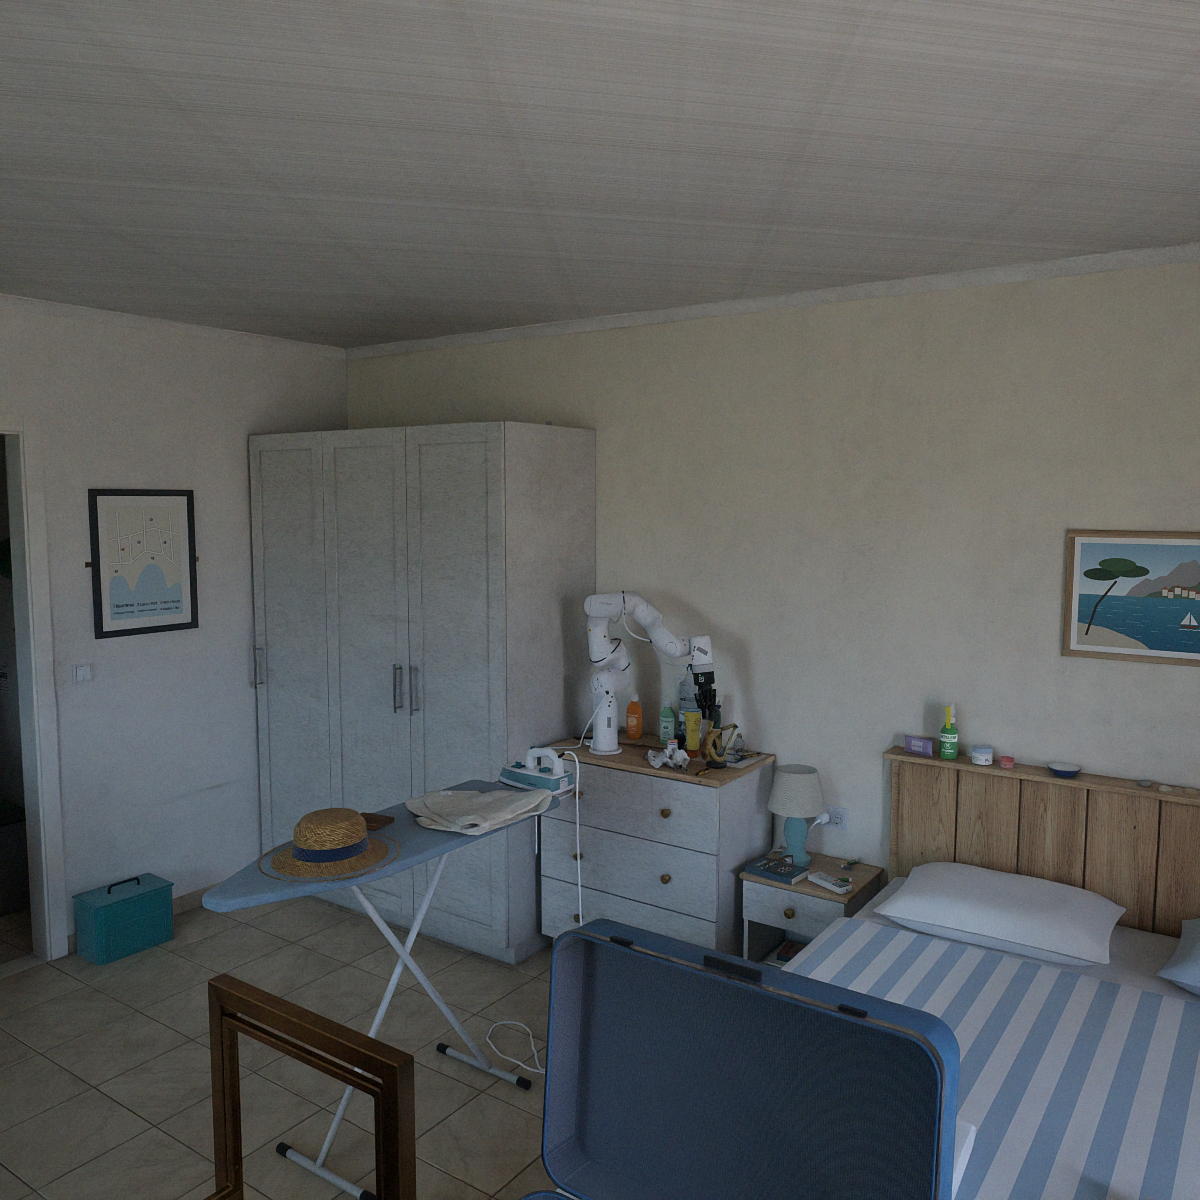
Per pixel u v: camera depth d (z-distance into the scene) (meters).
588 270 3.234
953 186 2.363
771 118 1.944
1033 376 3.174
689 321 3.860
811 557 3.650
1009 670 3.285
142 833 4.224
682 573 3.966
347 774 4.311
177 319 4.129
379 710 4.164
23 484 3.753
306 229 2.750
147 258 3.085
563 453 3.972
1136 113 1.916
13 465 3.775
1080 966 2.810
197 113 1.925
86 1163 2.735
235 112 1.920
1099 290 3.048
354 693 4.245
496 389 4.438
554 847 3.873
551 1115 1.721
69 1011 3.542
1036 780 3.145
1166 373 2.965
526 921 3.945
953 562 3.361
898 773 3.480
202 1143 2.818
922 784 3.424
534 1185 2.648
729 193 2.420
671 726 3.934
